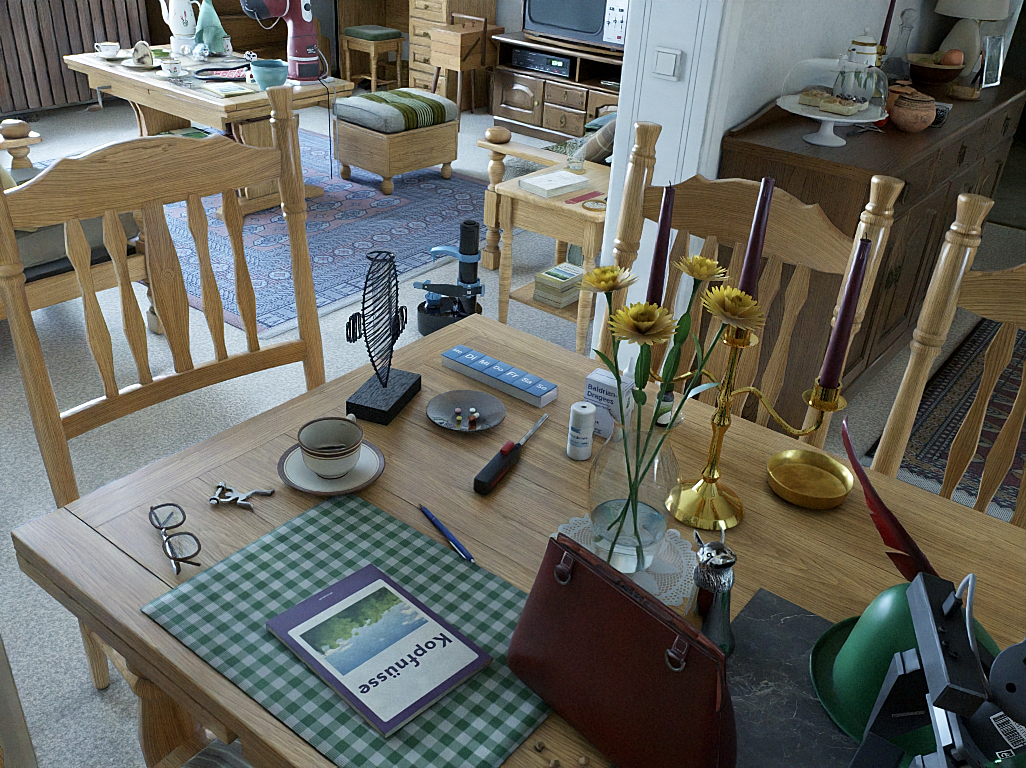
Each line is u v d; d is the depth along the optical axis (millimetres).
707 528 1245
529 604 971
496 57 5780
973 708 685
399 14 6708
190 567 1127
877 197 1416
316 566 1138
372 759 902
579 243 3034
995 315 1394
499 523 1236
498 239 3885
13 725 1405
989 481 1467
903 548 1017
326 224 4276
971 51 3619
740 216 1598
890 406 3120
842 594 1154
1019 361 3458
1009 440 1435
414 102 4654
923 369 1454
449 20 5911
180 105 4079
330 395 1496
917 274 3276
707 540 1230
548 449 1397
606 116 4329
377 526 1210
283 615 1051
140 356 1687
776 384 1628
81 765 1753
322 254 3963
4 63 5219
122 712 1862
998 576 1202
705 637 836
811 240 1523
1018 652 680
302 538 1181
